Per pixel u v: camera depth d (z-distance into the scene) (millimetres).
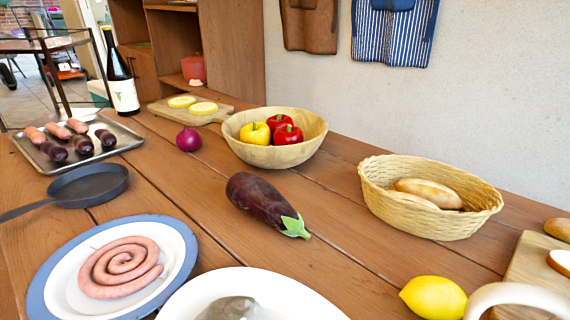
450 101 1160
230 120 836
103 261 491
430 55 1155
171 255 526
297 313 419
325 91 1570
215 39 1541
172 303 417
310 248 543
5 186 730
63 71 4468
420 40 1147
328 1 1342
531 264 484
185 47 2073
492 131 1096
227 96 1355
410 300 418
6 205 664
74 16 4273
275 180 742
